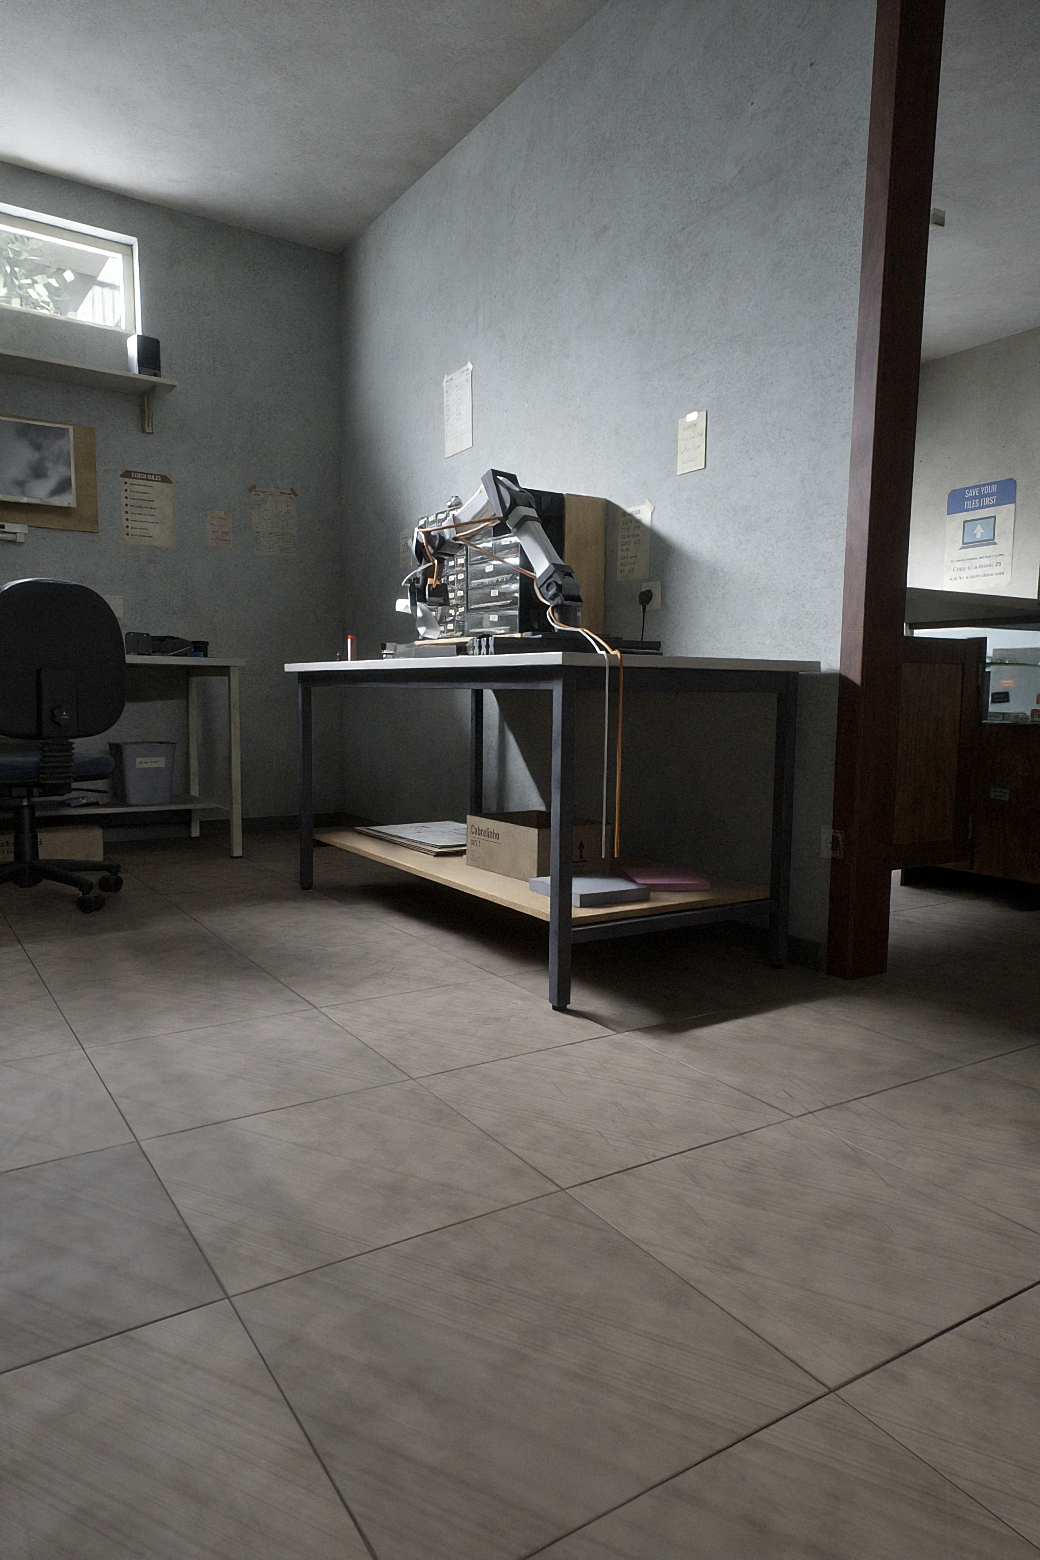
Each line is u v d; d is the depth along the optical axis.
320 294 4.649
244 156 3.854
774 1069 1.817
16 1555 0.805
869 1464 0.902
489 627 3.277
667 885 2.462
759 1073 1.796
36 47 3.255
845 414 2.333
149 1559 0.800
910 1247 1.246
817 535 2.413
